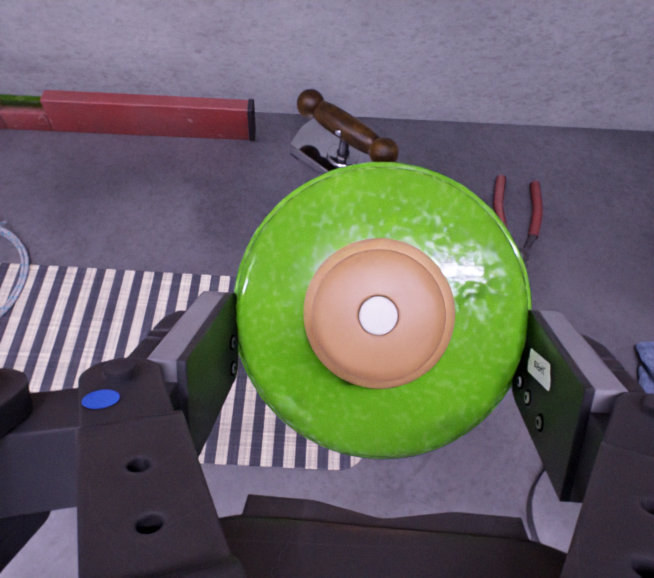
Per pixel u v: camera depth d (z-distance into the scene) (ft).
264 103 2.666
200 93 2.620
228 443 1.800
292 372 0.400
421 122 2.643
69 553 1.618
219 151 2.475
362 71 2.512
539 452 0.353
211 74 2.531
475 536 0.193
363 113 2.712
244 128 2.457
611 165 2.563
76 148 2.438
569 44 2.390
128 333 1.983
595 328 2.107
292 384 0.401
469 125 2.650
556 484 0.321
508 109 2.685
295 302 0.398
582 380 0.297
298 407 0.402
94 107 2.366
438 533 0.194
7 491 0.268
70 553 1.618
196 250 2.193
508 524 0.202
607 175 2.528
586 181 2.501
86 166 2.388
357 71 2.512
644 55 2.432
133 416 0.247
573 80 2.544
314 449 1.805
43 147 2.431
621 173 2.539
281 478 1.760
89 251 2.163
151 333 0.367
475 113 2.707
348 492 1.749
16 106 2.412
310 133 2.475
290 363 0.400
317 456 1.794
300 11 2.273
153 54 2.446
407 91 2.601
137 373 0.283
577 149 2.605
